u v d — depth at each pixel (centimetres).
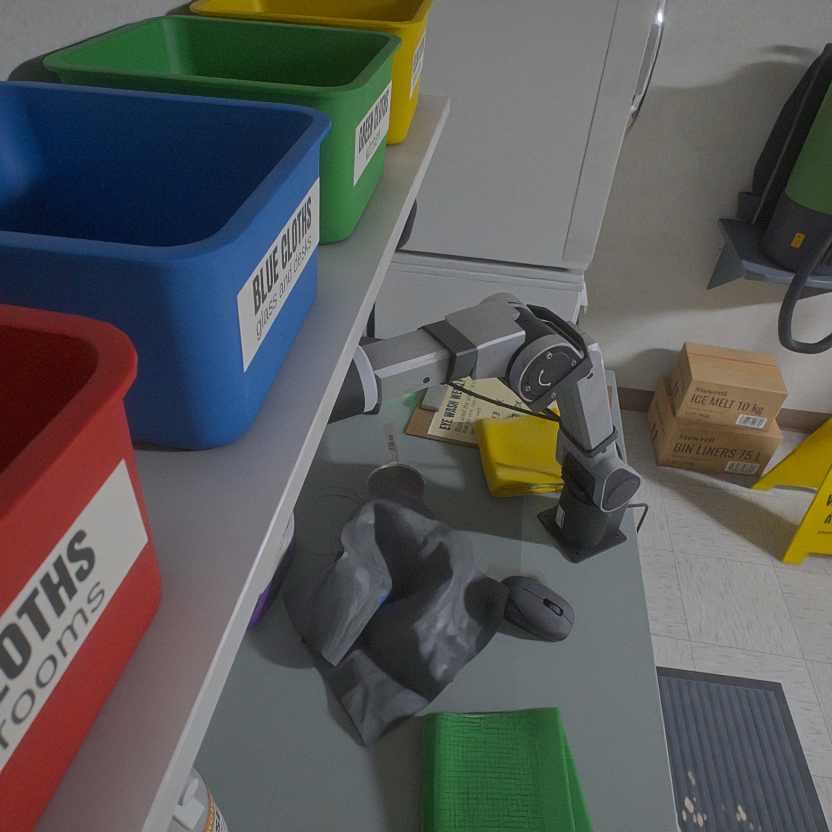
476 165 134.0
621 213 197.8
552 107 124.4
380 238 54.0
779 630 176.5
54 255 24.7
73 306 27.4
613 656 72.8
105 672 22.7
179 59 61.3
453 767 60.8
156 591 25.8
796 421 238.6
